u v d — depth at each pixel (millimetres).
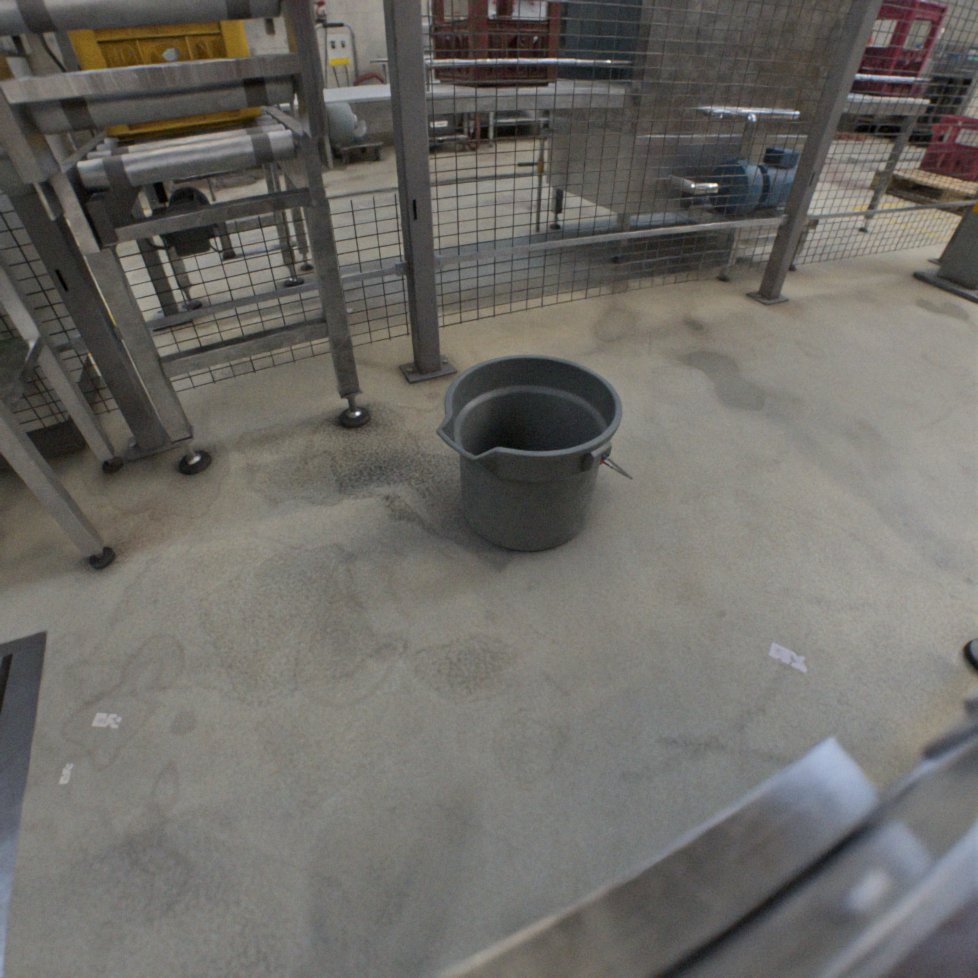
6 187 631
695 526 1011
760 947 126
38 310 1102
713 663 797
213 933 534
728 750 695
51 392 1073
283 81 673
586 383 956
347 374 1158
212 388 1390
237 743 705
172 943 524
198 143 774
